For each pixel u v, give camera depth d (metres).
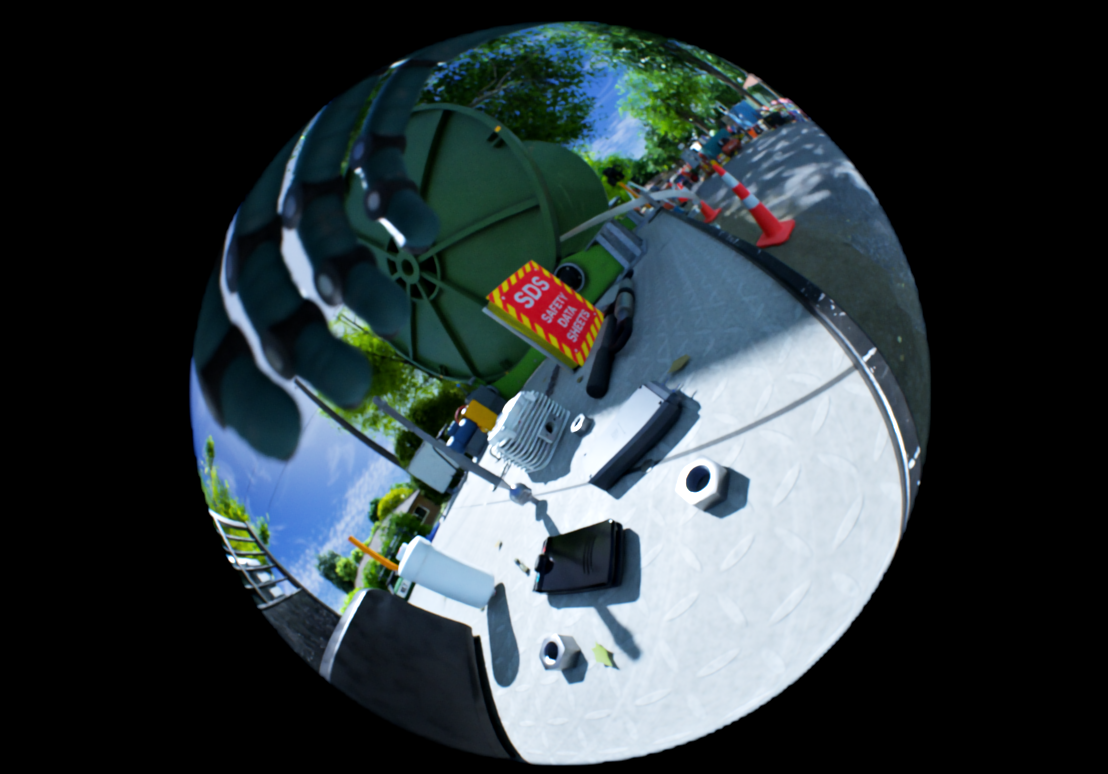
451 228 1.125
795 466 0.082
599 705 0.056
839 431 0.064
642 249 0.871
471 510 0.753
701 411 0.174
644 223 1.827
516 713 0.068
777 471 0.091
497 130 0.620
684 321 0.279
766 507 0.086
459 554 0.536
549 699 0.076
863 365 0.052
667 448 0.186
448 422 6.118
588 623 0.124
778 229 1.200
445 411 6.730
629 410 0.230
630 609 0.110
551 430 0.453
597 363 0.401
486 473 0.319
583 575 0.145
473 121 0.613
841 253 0.590
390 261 1.394
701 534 0.111
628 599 0.118
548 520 0.280
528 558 0.256
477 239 1.150
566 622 0.138
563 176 2.138
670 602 0.094
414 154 0.758
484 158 0.783
